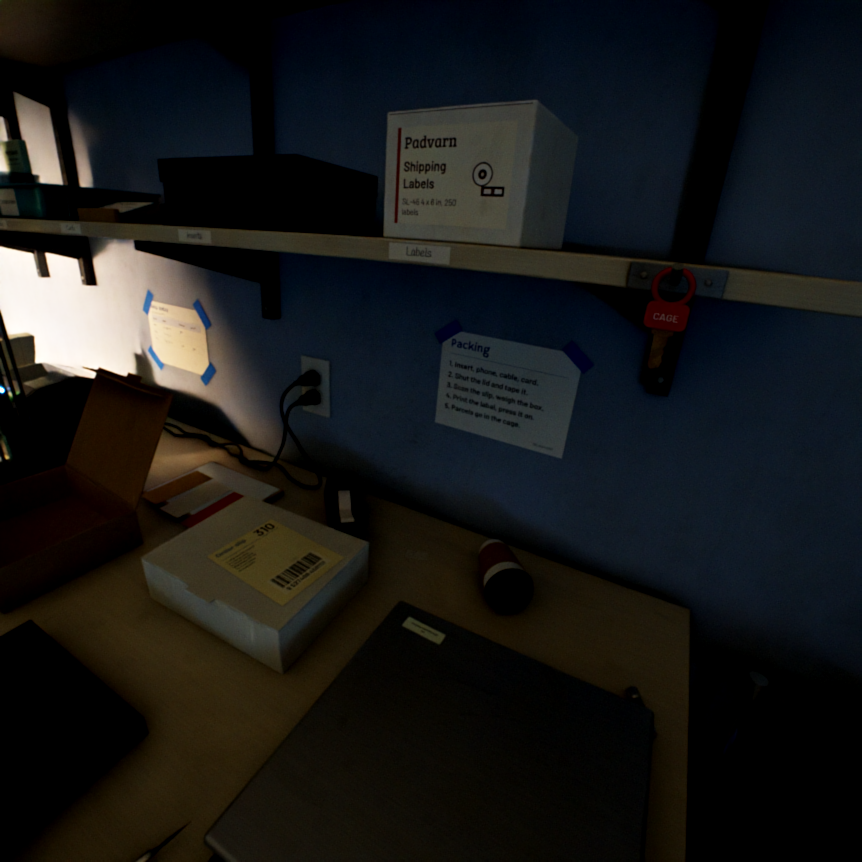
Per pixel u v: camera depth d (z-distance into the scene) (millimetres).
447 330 695
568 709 431
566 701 439
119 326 1145
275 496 808
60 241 1057
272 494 806
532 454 692
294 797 345
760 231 476
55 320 1312
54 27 726
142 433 671
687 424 572
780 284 269
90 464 717
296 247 440
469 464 753
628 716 427
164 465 895
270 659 490
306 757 374
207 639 524
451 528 770
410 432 791
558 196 440
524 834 332
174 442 992
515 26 525
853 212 434
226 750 411
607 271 314
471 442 738
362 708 419
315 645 530
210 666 491
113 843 337
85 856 328
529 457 696
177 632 529
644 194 518
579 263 321
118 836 341
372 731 399
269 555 573
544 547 732
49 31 742
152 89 839
